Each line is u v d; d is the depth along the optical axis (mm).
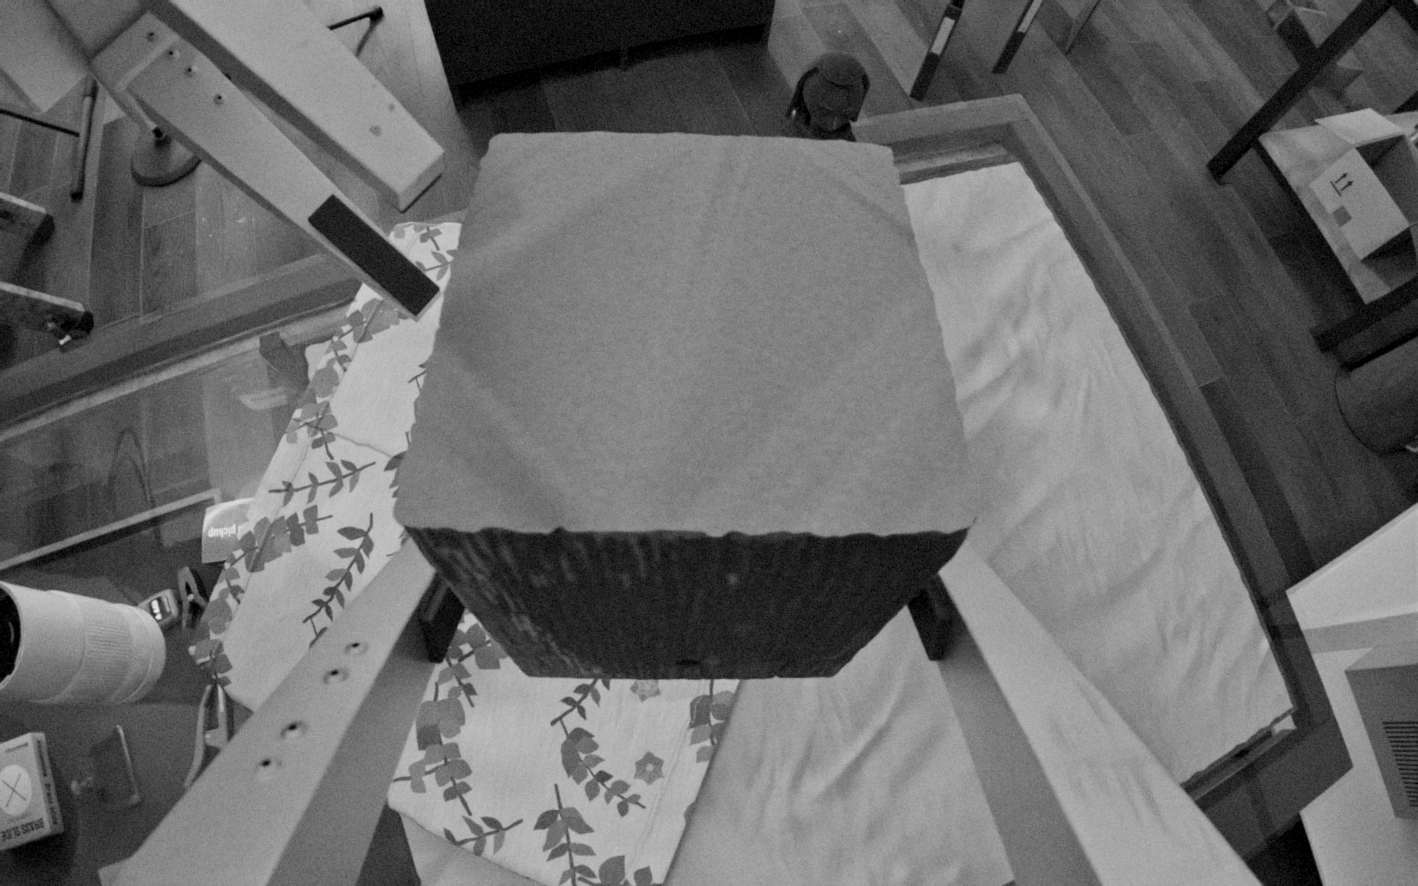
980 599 90
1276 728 1089
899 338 87
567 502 74
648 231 95
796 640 111
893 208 100
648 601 92
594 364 83
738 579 84
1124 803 58
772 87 1785
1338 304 1736
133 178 1566
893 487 77
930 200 509
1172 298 1670
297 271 461
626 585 86
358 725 70
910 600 102
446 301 87
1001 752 72
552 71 1752
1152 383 496
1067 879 56
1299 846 1229
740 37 1844
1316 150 1659
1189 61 2029
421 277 144
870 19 1918
